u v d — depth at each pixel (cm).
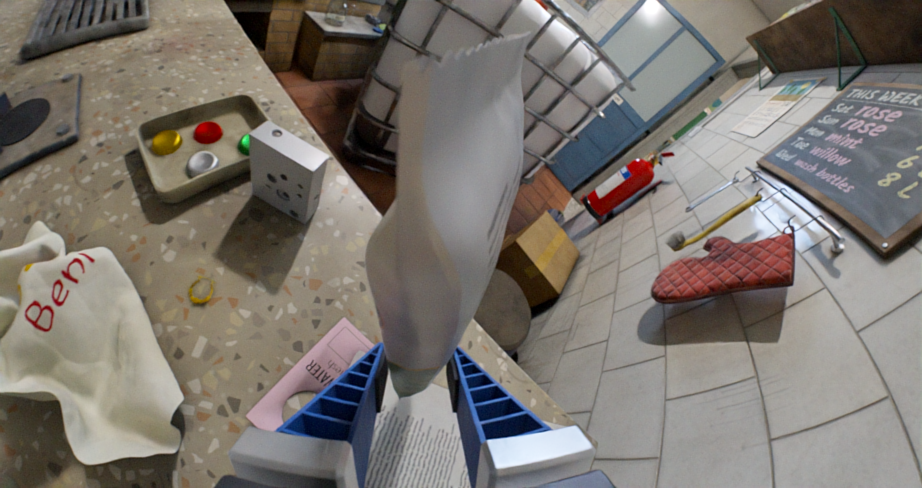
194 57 21.6
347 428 6.0
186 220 15.3
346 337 19.0
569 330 74.4
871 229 15.1
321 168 18.5
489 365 25.0
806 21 35.7
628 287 68.6
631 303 61.7
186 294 13.2
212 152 18.8
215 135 19.1
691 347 36.5
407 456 16.2
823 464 7.8
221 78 23.1
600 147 253.1
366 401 7.5
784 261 25.1
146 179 13.9
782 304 25.9
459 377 9.8
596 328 64.9
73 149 9.0
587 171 270.2
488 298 77.1
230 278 15.9
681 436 25.2
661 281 48.3
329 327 18.8
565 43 100.3
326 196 24.7
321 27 125.5
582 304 81.6
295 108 27.9
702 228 59.6
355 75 177.9
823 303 19.3
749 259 31.7
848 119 25.7
